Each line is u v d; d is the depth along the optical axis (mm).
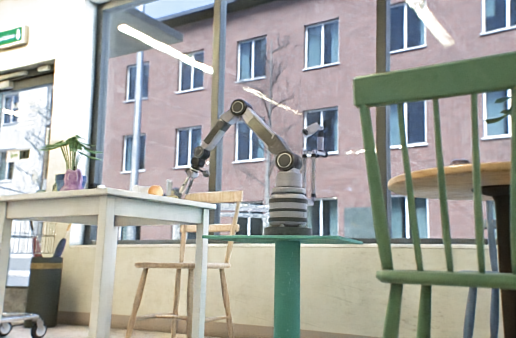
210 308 3460
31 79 4898
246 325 3308
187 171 2621
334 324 3024
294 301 2299
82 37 4452
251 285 3329
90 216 2865
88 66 4469
